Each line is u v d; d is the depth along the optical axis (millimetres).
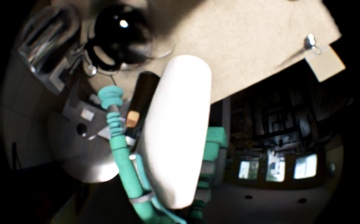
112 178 2745
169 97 168
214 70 233
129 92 436
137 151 149
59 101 317
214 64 217
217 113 937
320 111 812
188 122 151
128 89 413
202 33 157
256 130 2754
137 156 89
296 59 105
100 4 96
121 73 318
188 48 196
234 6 91
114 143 83
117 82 377
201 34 159
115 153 80
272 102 1409
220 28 137
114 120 94
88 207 790
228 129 815
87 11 101
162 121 150
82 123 279
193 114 159
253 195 2838
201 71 200
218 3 96
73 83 288
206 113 183
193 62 201
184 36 171
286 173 2607
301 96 935
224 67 216
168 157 127
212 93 318
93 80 396
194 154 142
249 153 3395
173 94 169
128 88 405
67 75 185
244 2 77
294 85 874
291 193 1534
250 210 1615
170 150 131
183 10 122
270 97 1326
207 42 172
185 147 137
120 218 991
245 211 1637
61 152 208
